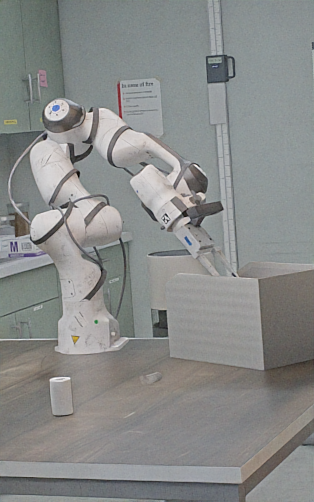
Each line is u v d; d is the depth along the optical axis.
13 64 6.169
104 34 6.561
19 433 2.827
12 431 2.850
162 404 3.007
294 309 3.361
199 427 2.765
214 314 3.422
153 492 2.514
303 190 6.300
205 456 2.532
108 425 2.842
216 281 3.401
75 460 2.572
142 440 2.691
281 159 6.320
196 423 2.802
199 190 3.674
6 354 3.799
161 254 5.049
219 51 6.348
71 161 3.885
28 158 6.785
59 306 5.927
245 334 3.342
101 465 2.534
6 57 6.110
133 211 6.616
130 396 3.116
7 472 2.606
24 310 5.625
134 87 6.537
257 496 5.251
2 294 5.457
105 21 6.551
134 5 6.489
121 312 6.536
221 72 6.325
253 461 2.507
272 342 3.320
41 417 2.964
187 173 3.662
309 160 6.273
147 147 3.764
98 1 6.552
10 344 3.965
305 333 3.387
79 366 3.536
